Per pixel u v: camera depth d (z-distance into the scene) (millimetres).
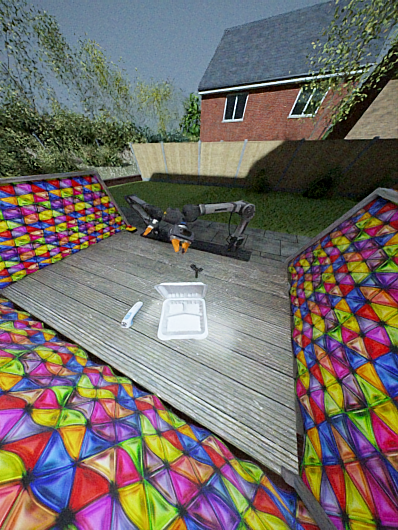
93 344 486
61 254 860
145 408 317
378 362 257
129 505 161
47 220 724
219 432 334
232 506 201
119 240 1067
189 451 264
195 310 593
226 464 267
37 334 450
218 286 702
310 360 396
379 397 241
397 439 203
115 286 698
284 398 381
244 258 842
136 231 1192
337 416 278
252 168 5003
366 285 344
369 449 222
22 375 277
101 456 193
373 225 411
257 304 619
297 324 525
